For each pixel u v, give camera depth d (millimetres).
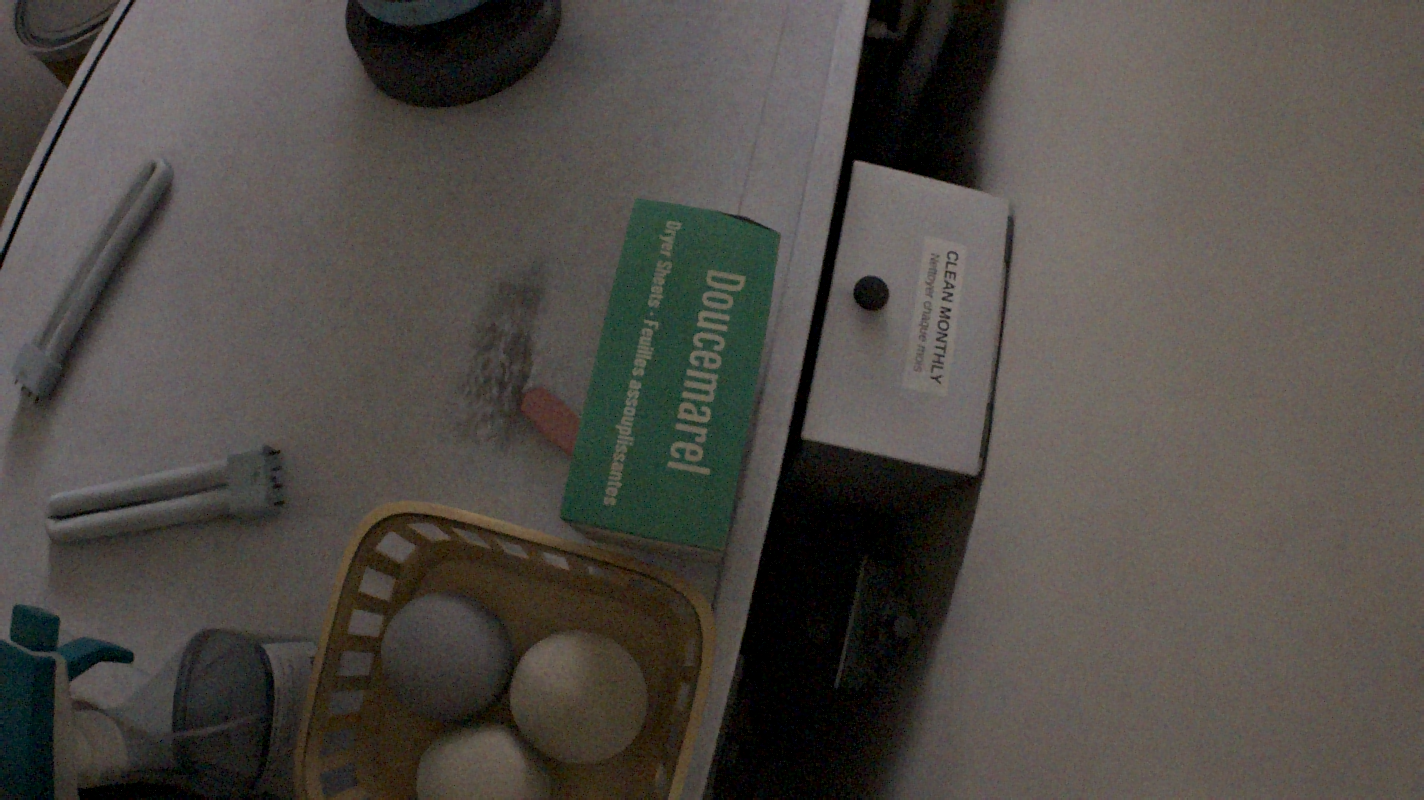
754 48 590
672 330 417
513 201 557
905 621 587
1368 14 175
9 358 532
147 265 550
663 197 557
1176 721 229
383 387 524
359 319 536
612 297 421
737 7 601
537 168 564
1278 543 201
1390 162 168
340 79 588
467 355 529
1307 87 213
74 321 522
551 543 429
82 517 484
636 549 498
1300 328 210
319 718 410
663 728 459
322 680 410
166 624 481
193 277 546
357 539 429
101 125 587
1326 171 201
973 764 400
